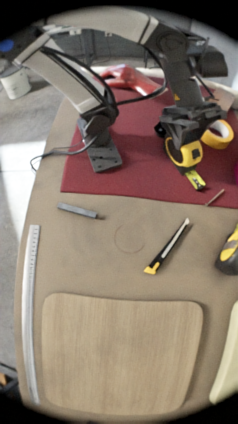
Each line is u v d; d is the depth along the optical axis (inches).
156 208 17.06
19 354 12.81
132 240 16.24
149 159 18.58
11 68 59.06
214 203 17.07
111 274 15.40
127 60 79.25
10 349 39.79
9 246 49.70
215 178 17.94
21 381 11.64
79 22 6.13
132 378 11.94
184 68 9.50
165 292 14.85
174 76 10.20
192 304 14.00
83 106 13.25
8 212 52.88
